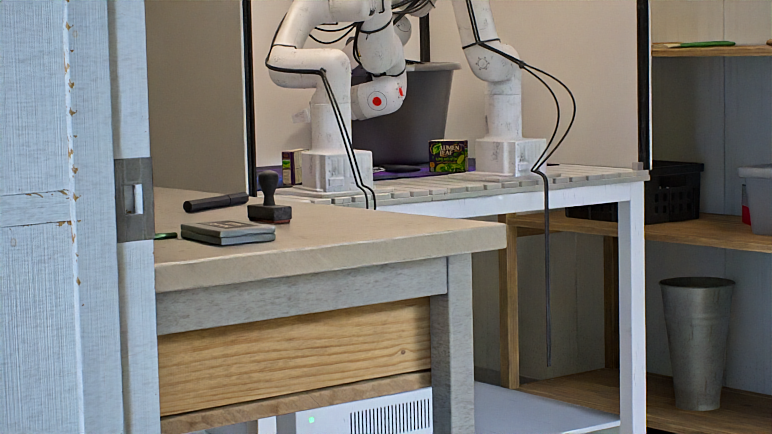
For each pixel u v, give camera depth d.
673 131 4.785
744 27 4.557
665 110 4.802
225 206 2.323
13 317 1.312
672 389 4.675
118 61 1.355
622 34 3.880
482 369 5.504
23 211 1.311
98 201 1.342
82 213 1.334
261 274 1.817
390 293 1.968
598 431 3.970
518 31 4.170
